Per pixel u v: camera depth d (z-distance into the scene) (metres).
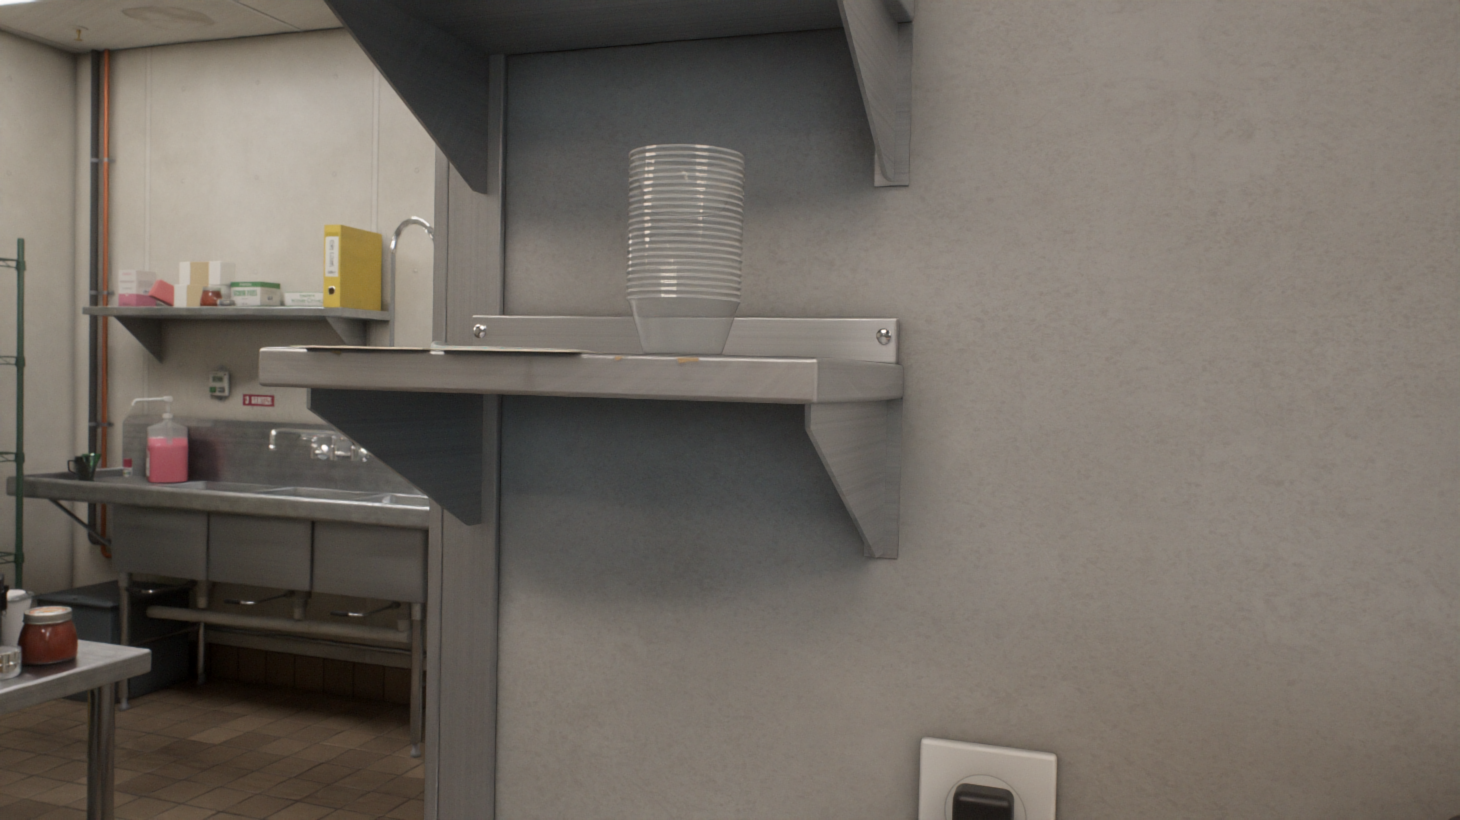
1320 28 0.632
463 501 0.789
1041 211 0.685
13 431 4.883
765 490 0.748
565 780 0.802
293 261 4.732
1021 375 0.691
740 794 0.758
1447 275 0.614
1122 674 0.674
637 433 0.778
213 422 4.851
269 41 4.751
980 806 0.671
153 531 4.315
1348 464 0.632
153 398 4.760
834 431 0.584
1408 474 0.622
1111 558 0.675
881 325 0.708
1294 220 0.638
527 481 0.808
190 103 4.900
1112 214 0.671
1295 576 0.642
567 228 0.793
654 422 0.774
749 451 0.751
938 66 0.704
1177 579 0.663
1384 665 0.628
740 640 0.756
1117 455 0.673
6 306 4.833
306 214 4.705
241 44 4.801
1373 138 0.624
